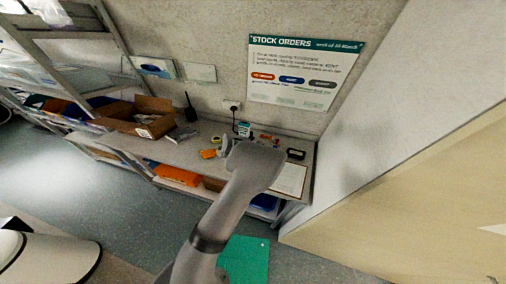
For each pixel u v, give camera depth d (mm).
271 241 1156
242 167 185
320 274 1012
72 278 869
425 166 220
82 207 1282
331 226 520
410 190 267
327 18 536
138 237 1126
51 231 1125
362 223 428
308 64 653
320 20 545
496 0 196
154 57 853
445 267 486
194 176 1197
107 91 866
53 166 1617
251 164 182
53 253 770
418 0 393
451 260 433
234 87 869
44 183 1446
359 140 423
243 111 986
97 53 993
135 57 832
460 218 283
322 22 548
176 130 985
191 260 143
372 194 310
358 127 461
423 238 385
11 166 1586
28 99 1126
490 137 166
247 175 182
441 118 209
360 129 443
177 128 1005
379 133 341
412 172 235
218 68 810
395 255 544
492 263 374
